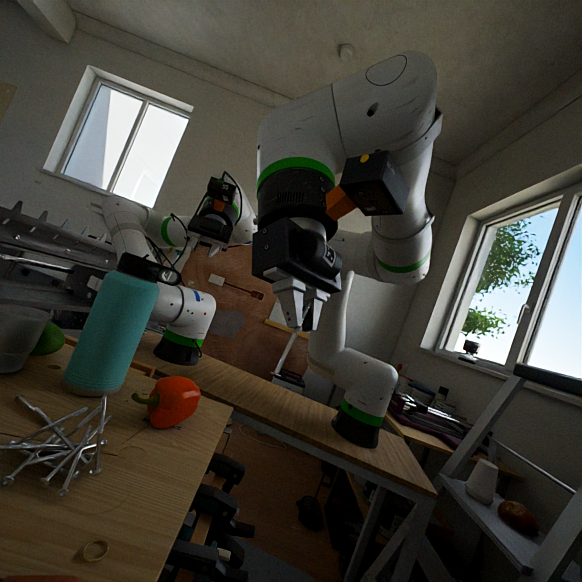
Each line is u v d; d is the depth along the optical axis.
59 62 2.735
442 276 2.468
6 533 0.230
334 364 0.893
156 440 0.414
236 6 2.036
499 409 1.068
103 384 0.464
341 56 2.069
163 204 2.753
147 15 2.402
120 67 2.763
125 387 0.532
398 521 1.198
